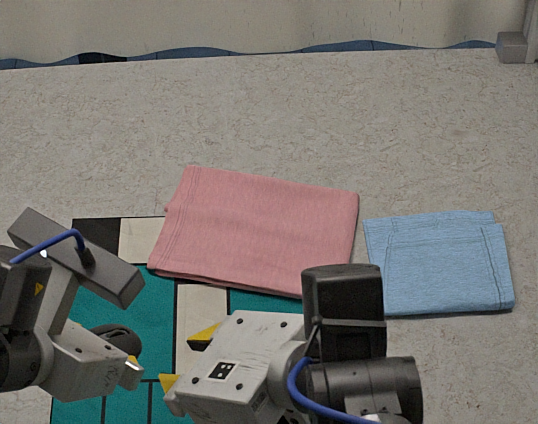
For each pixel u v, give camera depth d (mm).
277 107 1342
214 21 1392
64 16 1362
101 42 1408
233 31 1394
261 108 1340
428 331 1089
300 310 1110
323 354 660
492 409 1019
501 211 1213
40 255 771
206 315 1105
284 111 1336
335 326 649
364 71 1395
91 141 1297
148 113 1334
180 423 1009
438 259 1141
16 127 1317
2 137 1304
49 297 762
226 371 744
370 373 610
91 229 1191
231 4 1356
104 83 1378
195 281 1137
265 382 720
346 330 660
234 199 1213
